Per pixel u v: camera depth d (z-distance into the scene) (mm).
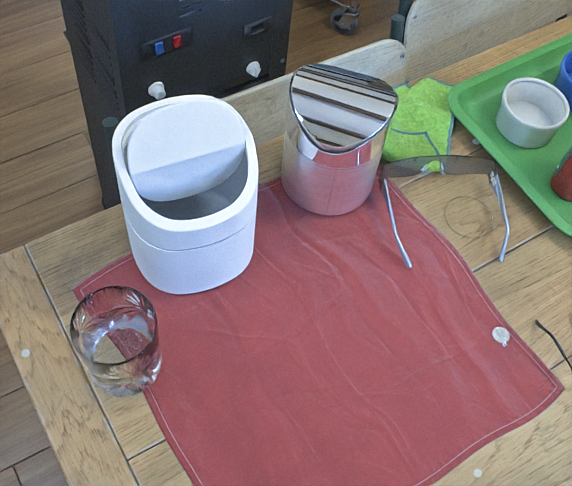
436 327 823
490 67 1054
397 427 757
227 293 826
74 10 1168
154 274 789
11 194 1781
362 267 857
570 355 818
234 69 1211
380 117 781
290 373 781
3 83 1968
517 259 880
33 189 1794
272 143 947
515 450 753
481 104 1007
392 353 802
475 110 1000
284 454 734
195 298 820
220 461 725
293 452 735
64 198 1786
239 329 804
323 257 861
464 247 884
